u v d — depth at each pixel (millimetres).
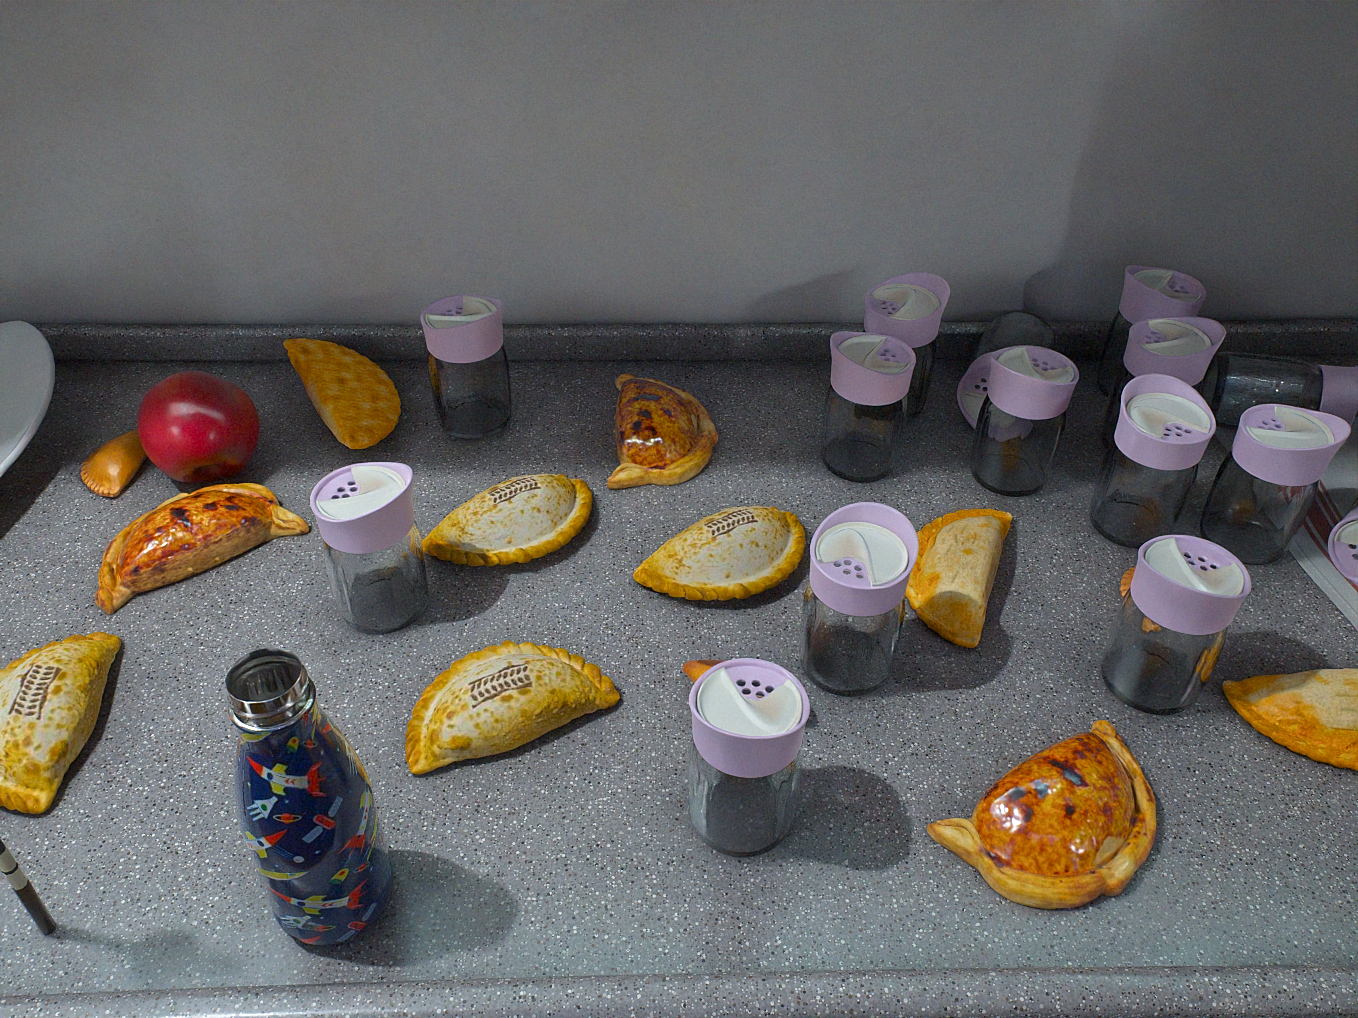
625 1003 589
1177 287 985
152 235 990
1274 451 807
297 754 544
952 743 743
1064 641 812
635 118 936
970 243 1018
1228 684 772
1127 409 843
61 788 708
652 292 1040
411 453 960
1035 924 649
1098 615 831
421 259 1012
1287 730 746
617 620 820
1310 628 826
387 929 641
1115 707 768
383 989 593
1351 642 816
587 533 889
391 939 637
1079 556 878
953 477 948
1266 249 1033
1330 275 1052
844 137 952
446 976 621
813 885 665
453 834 687
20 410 936
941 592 818
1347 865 682
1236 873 677
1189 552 734
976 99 936
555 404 1016
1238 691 768
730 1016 589
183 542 832
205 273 1015
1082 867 662
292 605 826
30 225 982
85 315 1039
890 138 954
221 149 943
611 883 664
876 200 989
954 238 1015
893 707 764
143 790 708
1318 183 994
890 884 666
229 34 886
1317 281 1056
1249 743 748
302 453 958
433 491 924
